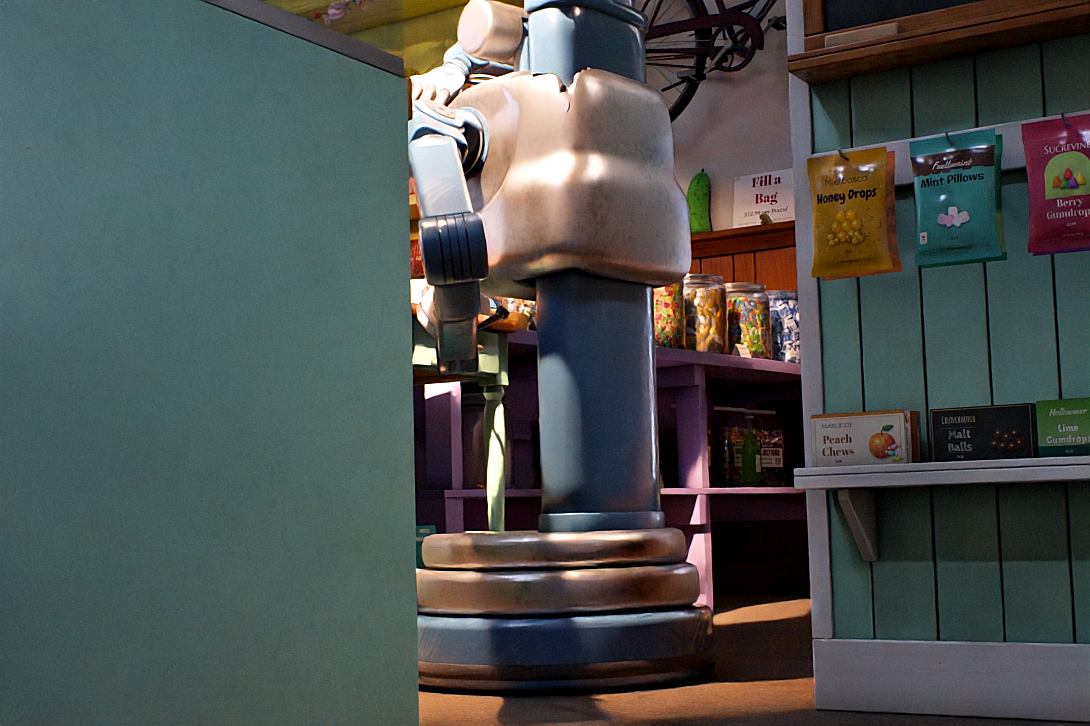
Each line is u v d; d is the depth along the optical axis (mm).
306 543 1293
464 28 3055
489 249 2846
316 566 1302
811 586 2349
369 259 1396
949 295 2269
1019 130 2209
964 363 2250
